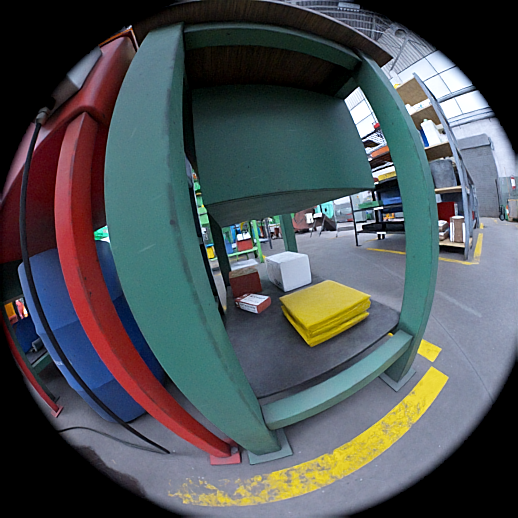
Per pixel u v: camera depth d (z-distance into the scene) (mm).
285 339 339
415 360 273
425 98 467
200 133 201
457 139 1622
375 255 1400
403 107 126
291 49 108
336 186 272
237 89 195
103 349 86
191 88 201
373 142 1367
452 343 224
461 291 385
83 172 74
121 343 106
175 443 170
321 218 4348
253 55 142
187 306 94
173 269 89
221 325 147
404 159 169
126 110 57
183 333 96
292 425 238
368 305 314
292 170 248
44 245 200
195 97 180
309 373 226
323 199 417
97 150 112
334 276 1157
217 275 2026
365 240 2285
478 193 1684
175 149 93
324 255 1901
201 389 105
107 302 106
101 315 91
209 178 219
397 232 1301
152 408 105
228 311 540
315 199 396
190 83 184
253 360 288
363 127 5889
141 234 81
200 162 211
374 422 171
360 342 259
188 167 749
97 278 98
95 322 83
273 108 220
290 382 216
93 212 283
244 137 220
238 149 221
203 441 132
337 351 258
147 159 74
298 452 160
